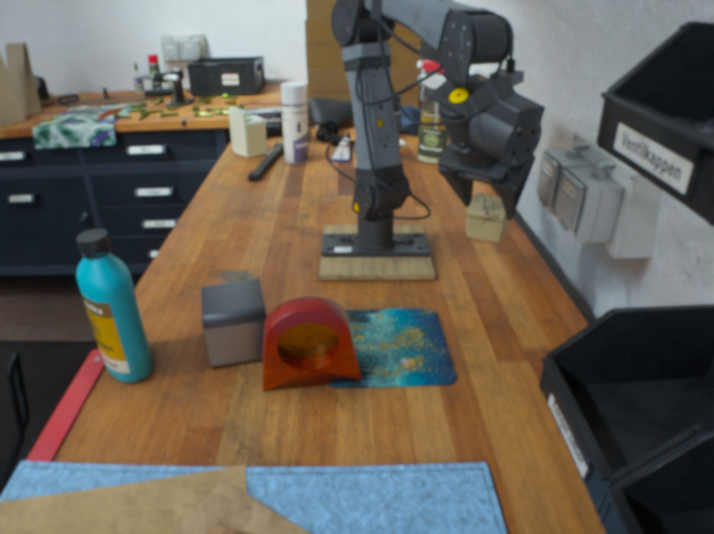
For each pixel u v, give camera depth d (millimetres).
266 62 2361
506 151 550
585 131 830
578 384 424
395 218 975
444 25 573
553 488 483
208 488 480
